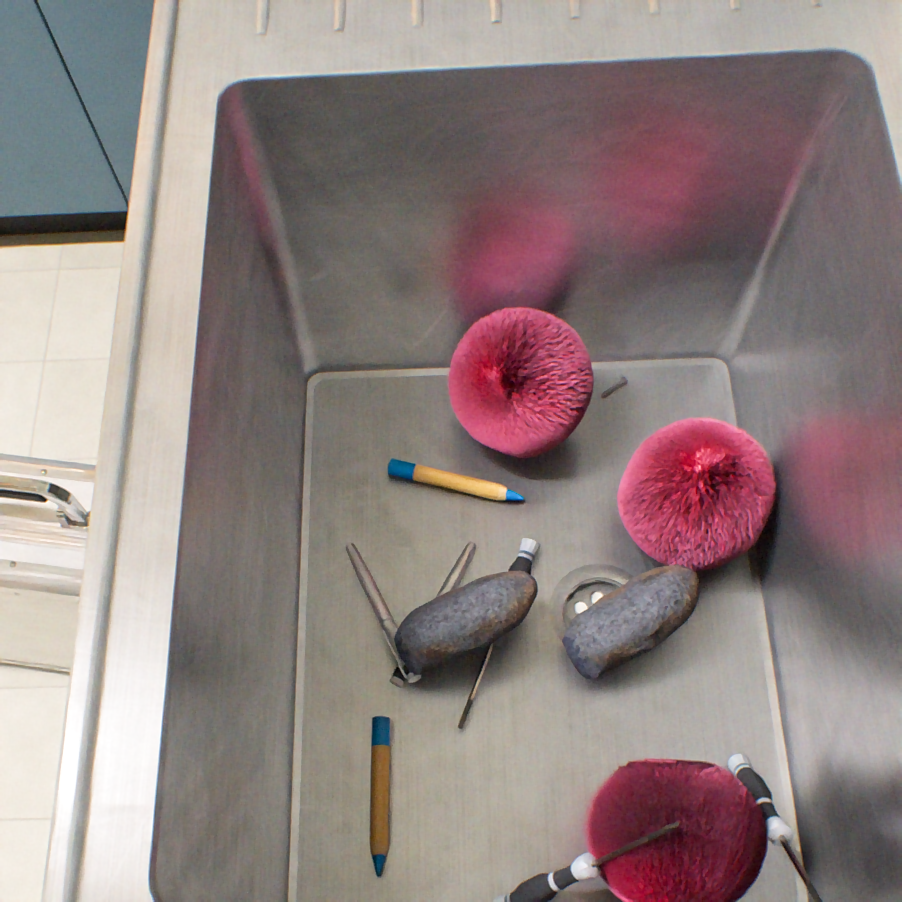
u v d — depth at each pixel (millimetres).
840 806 608
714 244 697
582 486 790
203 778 479
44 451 1527
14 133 1412
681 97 577
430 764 712
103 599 439
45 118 1387
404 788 707
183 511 461
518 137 604
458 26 568
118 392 477
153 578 447
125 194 1528
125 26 1252
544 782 703
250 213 630
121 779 414
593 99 578
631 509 707
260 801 608
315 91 570
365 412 825
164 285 509
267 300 679
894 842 534
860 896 580
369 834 696
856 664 579
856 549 575
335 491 799
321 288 737
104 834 405
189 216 525
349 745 720
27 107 1369
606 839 606
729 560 711
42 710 1371
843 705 600
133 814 408
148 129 540
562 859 683
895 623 527
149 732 421
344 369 837
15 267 1664
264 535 645
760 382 743
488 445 760
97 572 442
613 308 764
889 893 540
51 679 1387
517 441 740
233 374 569
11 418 1552
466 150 613
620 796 609
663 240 692
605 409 815
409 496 794
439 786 706
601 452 800
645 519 695
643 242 694
